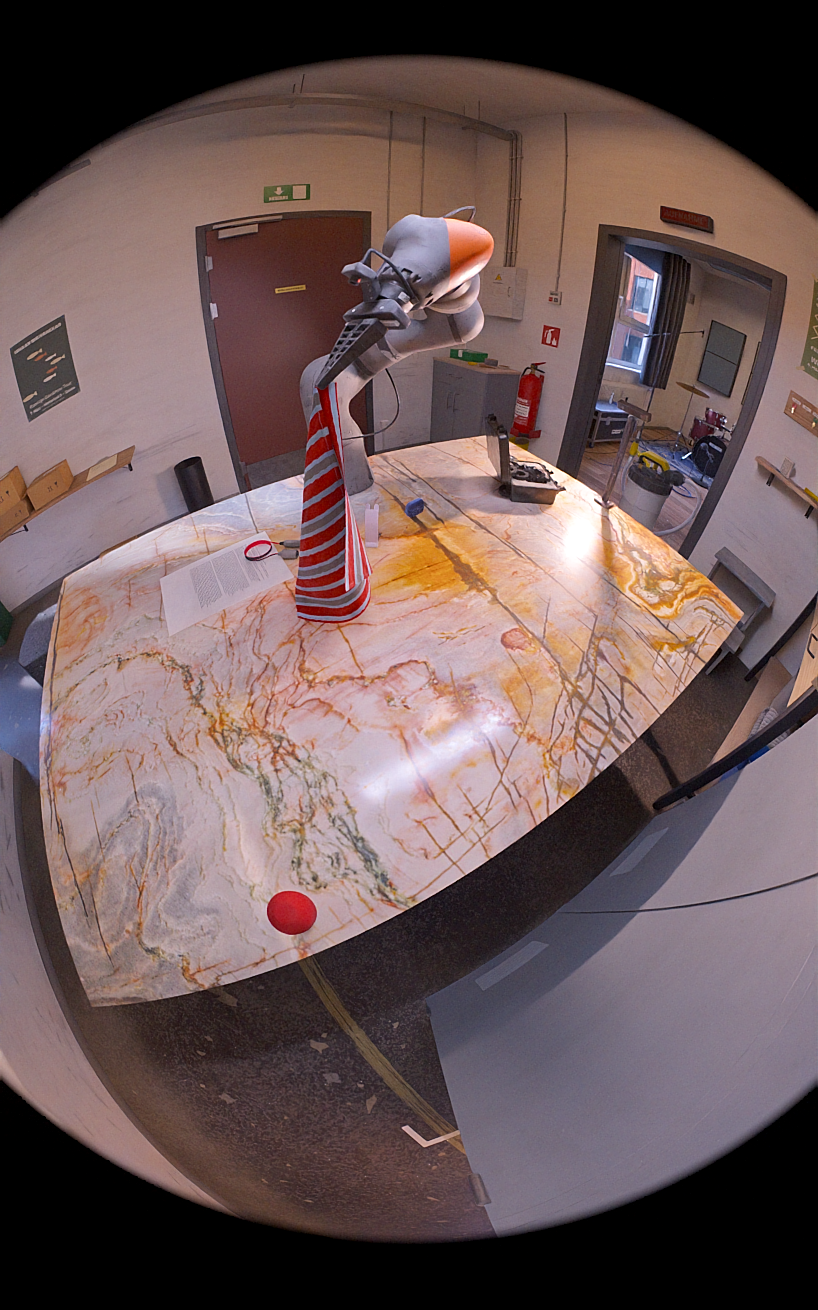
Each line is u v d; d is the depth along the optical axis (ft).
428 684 2.288
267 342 5.670
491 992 1.912
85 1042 1.207
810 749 1.340
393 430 9.066
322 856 1.642
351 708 2.173
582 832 3.771
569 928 2.310
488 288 5.777
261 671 2.314
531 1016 1.268
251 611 2.639
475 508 3.561
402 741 2.053
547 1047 0.889
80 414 4.335
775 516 3.792
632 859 2.818
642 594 2.880
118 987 0.954
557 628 2.597
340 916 1.457
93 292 2.553
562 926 2.464
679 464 11.692
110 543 6.759
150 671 2.277
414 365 7.805
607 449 11.336
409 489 3.770
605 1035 0.753
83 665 2.276
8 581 5.201
